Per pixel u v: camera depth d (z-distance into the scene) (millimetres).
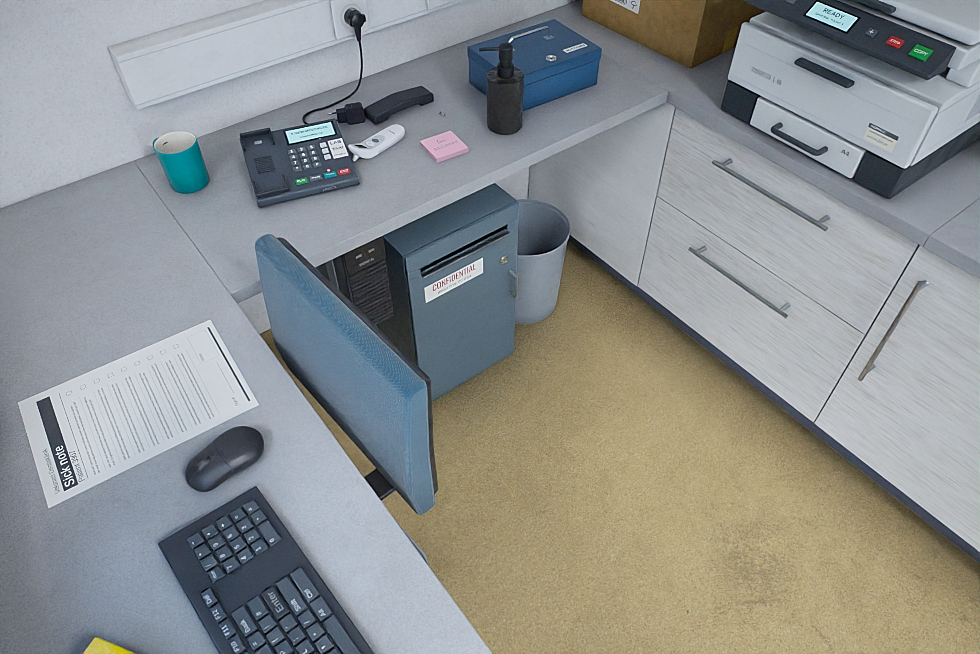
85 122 1385
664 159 1795
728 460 1839
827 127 1400
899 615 1572
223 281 1237
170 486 968
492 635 1547
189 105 1492
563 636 1545
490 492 1780
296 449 1007
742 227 1684
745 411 1942
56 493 961
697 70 1721
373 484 1339
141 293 1218
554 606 1589
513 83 1446
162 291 1221
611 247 2140
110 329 1162
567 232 2017
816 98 1390
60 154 1392
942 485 1560
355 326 943
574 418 1929
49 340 1147
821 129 1416
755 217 1639
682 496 1770
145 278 1243
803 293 1632
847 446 1734
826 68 1342
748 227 1669
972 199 1380
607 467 1826
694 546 1682
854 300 1524
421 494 1045
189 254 1284
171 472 983
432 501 1084
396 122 1573
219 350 1130
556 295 2151
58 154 1390
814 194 1483
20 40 1239
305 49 1517
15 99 1288
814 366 1703
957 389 1422
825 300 1586
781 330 1735
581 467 1827
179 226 1337
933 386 1464
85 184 1426
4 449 1009
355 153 1451
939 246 1305
